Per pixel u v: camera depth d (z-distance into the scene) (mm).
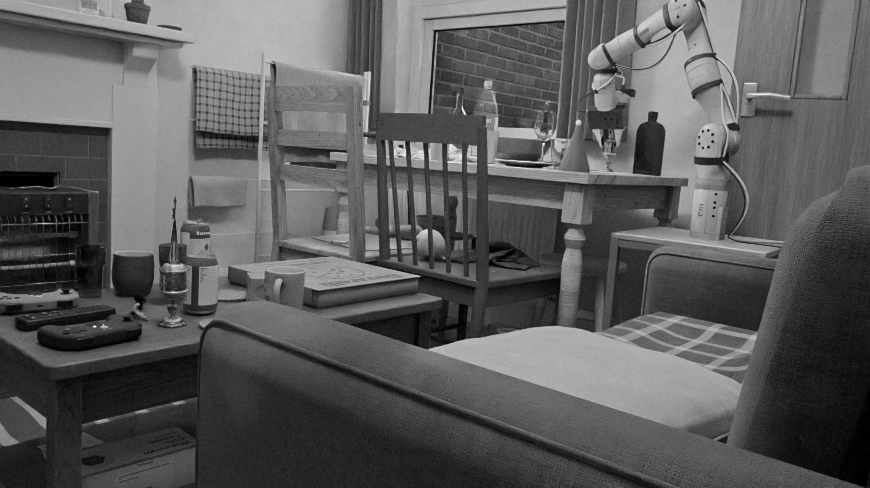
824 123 2151
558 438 496
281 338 700
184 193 2724
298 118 2708
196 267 1365
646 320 1460
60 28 2188
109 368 1100
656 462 456
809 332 499
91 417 1125
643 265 2745
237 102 3129
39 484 1281
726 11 2495
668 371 858
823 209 521
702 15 2096
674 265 1624
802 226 536
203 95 2999
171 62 2613
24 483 1280
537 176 2036
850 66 2109
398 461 570
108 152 2467
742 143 2265
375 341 669
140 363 1137
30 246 2250
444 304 2433
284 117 2651
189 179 3039
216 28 3111
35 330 1206
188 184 3045
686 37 2179
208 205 3088
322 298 1511
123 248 2526
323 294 1512
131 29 2314
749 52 2235
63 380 1074
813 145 2170
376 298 1640
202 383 766
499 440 518
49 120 2279
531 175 2049
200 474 777
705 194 2027
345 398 618
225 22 3140
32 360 1069
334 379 633
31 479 1296
